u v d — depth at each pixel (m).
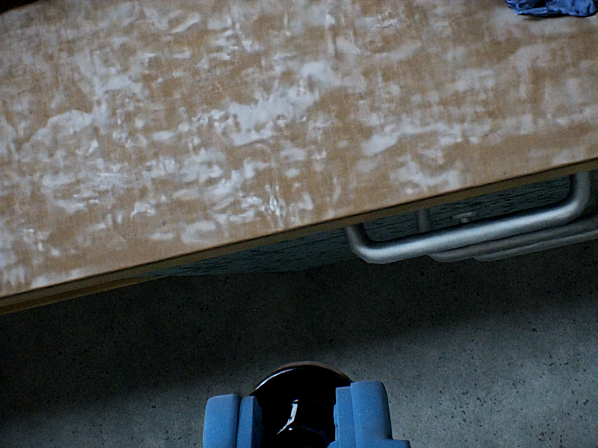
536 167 0.468
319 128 0.493
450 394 1.348
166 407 1.439
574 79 0.466
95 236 0.517
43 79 0.530
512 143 0.471
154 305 1.454
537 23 0.472
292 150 0.496
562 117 0.466
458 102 0.478
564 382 1.315
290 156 0.496
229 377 1.420
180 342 1.441
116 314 1.466
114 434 1.455
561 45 0.469
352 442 0.242
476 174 0.474
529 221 0.564
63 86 0.527
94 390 1.466
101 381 1.465
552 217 0.561
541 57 0.471
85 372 1.471
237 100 0.504
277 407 0.279
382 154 0.485
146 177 0.513
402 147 0.483
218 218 0.502
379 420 0.249
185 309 1.442
